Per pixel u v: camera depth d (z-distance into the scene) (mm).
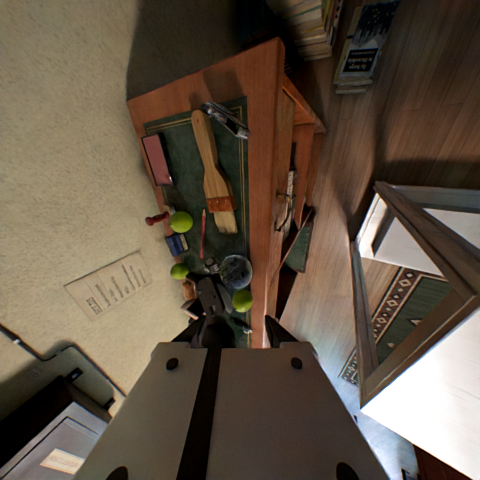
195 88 259
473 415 248
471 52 580
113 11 323
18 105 253
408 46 640
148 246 494
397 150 778
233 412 60
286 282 1068
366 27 559
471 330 202
